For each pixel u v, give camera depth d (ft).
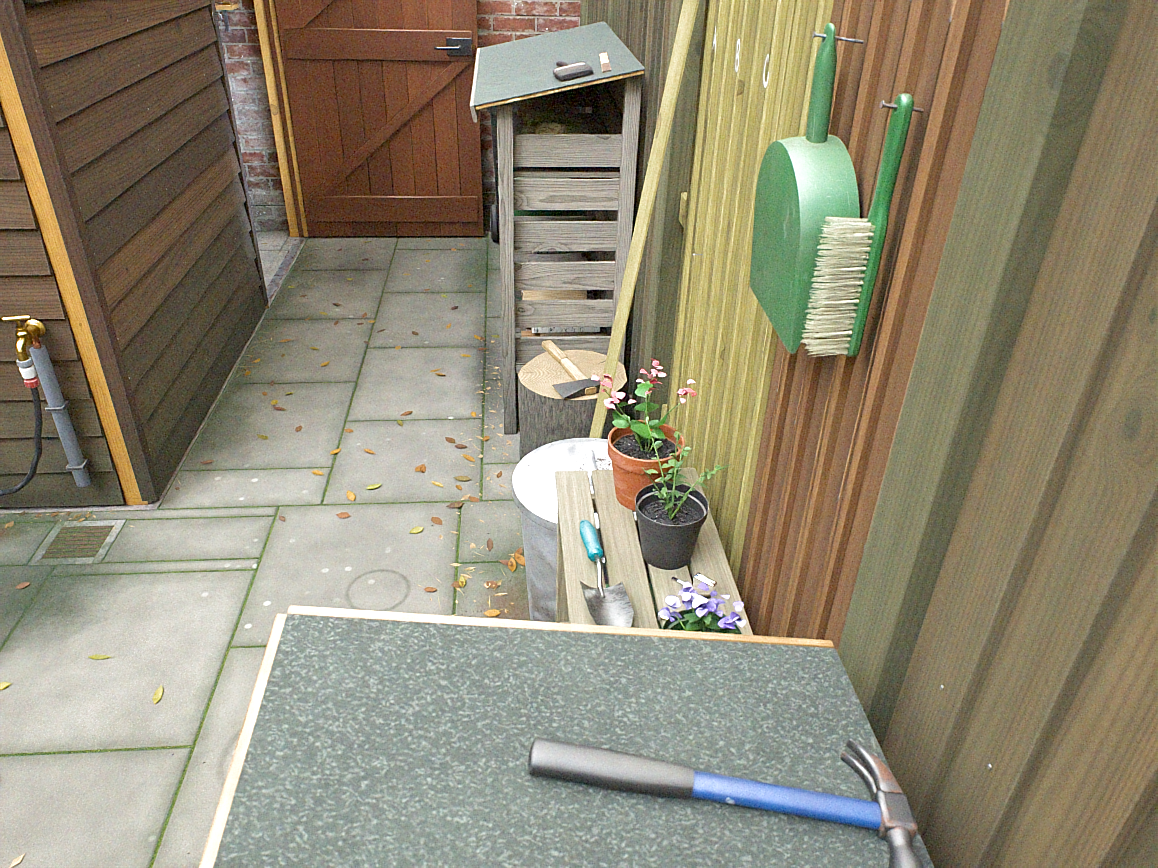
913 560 2.899
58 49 6.951
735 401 5.433
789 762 2.554
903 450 2.929
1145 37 1.922
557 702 2.602
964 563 2.730
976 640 2.613
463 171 15.167
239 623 7.384
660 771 2.351
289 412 10.385
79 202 7.263
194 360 9.902
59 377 7.897
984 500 2.611
